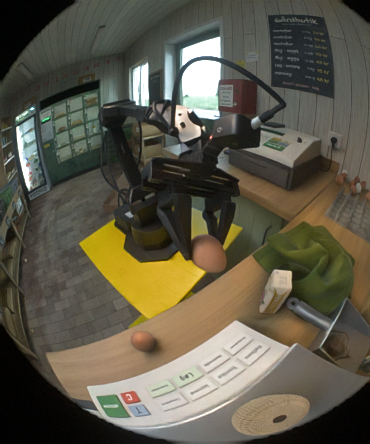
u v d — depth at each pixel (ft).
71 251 4.993
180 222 0.684
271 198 2.239
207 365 0.615
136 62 8.194
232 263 3.422
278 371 0.456
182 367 0.629
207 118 6.318
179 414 0.294
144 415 0.242
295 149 2.356
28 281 3.293
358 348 0.542
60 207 7.229
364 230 1.598
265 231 2.320
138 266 1.635
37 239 5.129
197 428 0.184
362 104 2.004
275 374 0.445
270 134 2.799
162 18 4.698
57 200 7.796
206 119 6.372
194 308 1.091
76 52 5.179
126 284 1.445
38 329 2.017
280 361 0.502
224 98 4.023
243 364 0.586
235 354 0.661
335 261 1.134
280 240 1.534
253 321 0.993
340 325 0.799
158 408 0.324
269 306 0.953
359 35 0.921
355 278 1.125
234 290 1.212
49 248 4.886
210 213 0.966
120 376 0.572
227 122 0.634
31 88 5.107
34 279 3.497
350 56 1.586
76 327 2.791
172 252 1.773
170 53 5.958
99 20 2.827
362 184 2.457
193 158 0.822
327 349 0.668
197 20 3.827
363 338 0.596
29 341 1.278
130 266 1.626
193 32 4.416
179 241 0.735
